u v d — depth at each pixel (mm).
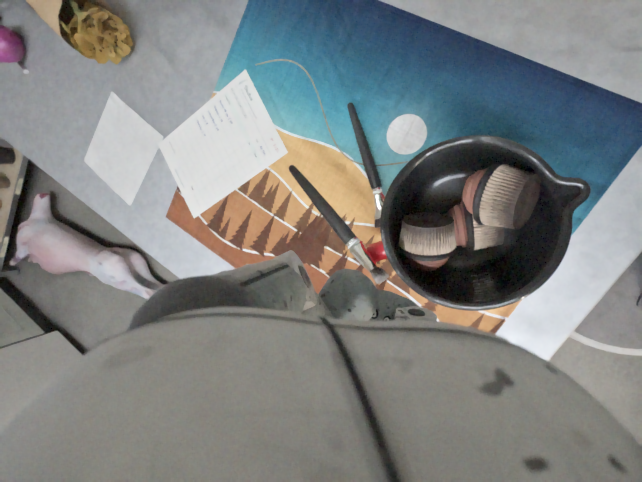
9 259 2259
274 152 511
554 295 397
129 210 637
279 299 52
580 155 374
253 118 519
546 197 337
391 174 452
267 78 505
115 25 556
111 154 637
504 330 421
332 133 476
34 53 692
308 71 480
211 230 570
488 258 416
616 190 367
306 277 83
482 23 397
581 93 369
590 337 901
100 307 1971
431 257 350
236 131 532
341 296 96
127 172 627
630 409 1083
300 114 491
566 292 393
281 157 509
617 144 362
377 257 351
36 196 1907
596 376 1108
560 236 279
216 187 557
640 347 864
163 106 583
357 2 446
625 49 352
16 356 1799
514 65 389
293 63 487
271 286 53
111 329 1955
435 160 386
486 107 403
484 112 405
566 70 372
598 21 358
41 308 2182
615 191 367
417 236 352
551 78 377
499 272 392
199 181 568
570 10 366
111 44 570
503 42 391
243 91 521
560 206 284
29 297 2219
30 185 2099
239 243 552
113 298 1923
